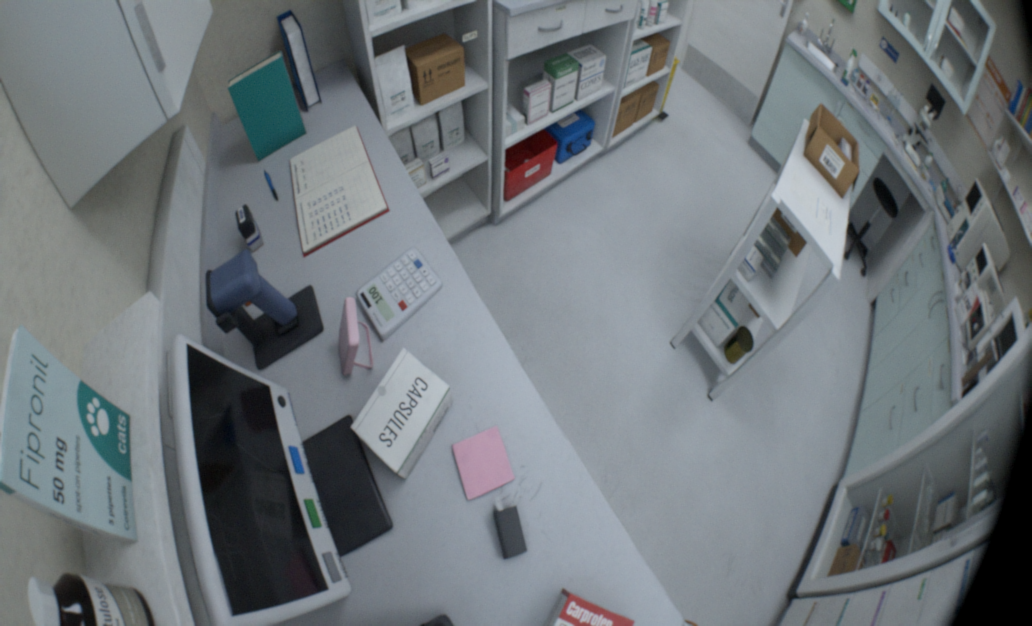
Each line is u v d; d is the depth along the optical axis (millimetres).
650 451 1161
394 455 408
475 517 414
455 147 1584
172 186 500
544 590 345
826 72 1313
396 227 720
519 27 1138
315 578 258
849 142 787
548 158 1791
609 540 374
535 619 321
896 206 1043
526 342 1497
